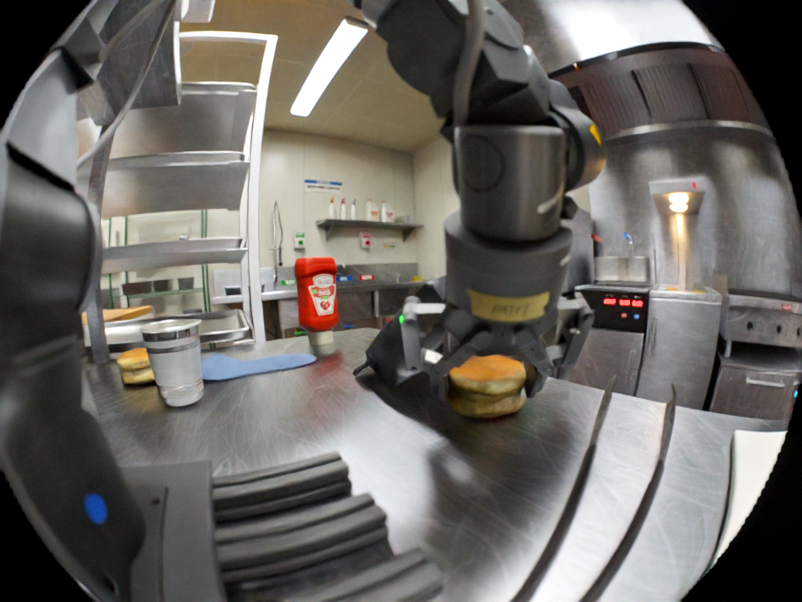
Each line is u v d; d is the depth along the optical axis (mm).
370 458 178
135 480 89
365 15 95
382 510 107
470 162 113
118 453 132
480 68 87
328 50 1398
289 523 95
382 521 104
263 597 62
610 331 1127
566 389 251
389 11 89
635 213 1436
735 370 491
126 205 578
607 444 147
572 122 108
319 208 2970
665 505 69
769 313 323
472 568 81
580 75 1177
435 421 226
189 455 158
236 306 2566
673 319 827
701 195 697
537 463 150
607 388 187
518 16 867
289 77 1732
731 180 662
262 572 74
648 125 1086
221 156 495
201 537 70
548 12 719
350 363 399
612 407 194
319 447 191
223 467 153
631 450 130
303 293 494
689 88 598
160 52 221
